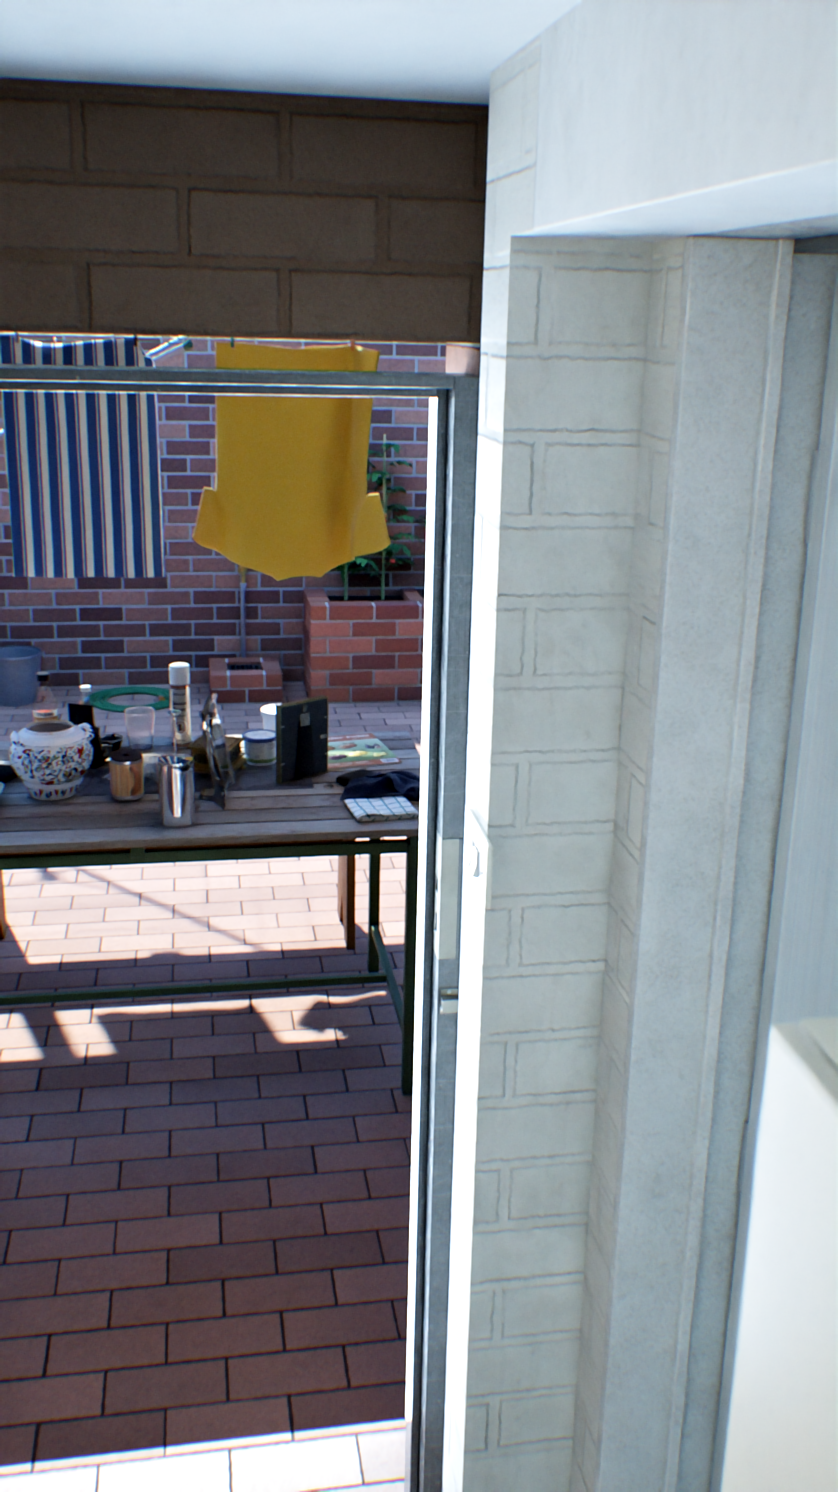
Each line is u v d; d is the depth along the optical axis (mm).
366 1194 3083
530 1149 1629
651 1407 1633
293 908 4553
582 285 1350
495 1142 1617
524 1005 1571
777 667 1385
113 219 1569
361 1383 2538
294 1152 3230
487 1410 1729
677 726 1384
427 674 1857
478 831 1512
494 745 1473
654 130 915
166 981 4035
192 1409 2467
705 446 1305
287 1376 2550
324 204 1605
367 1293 2772
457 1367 1767
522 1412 1740
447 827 1860
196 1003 3912
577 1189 1657
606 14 1011
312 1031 3777
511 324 1348
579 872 1535
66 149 1540
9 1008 3855
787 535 1346
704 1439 1662
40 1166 3151
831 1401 471
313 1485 2314
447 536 1762
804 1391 492
